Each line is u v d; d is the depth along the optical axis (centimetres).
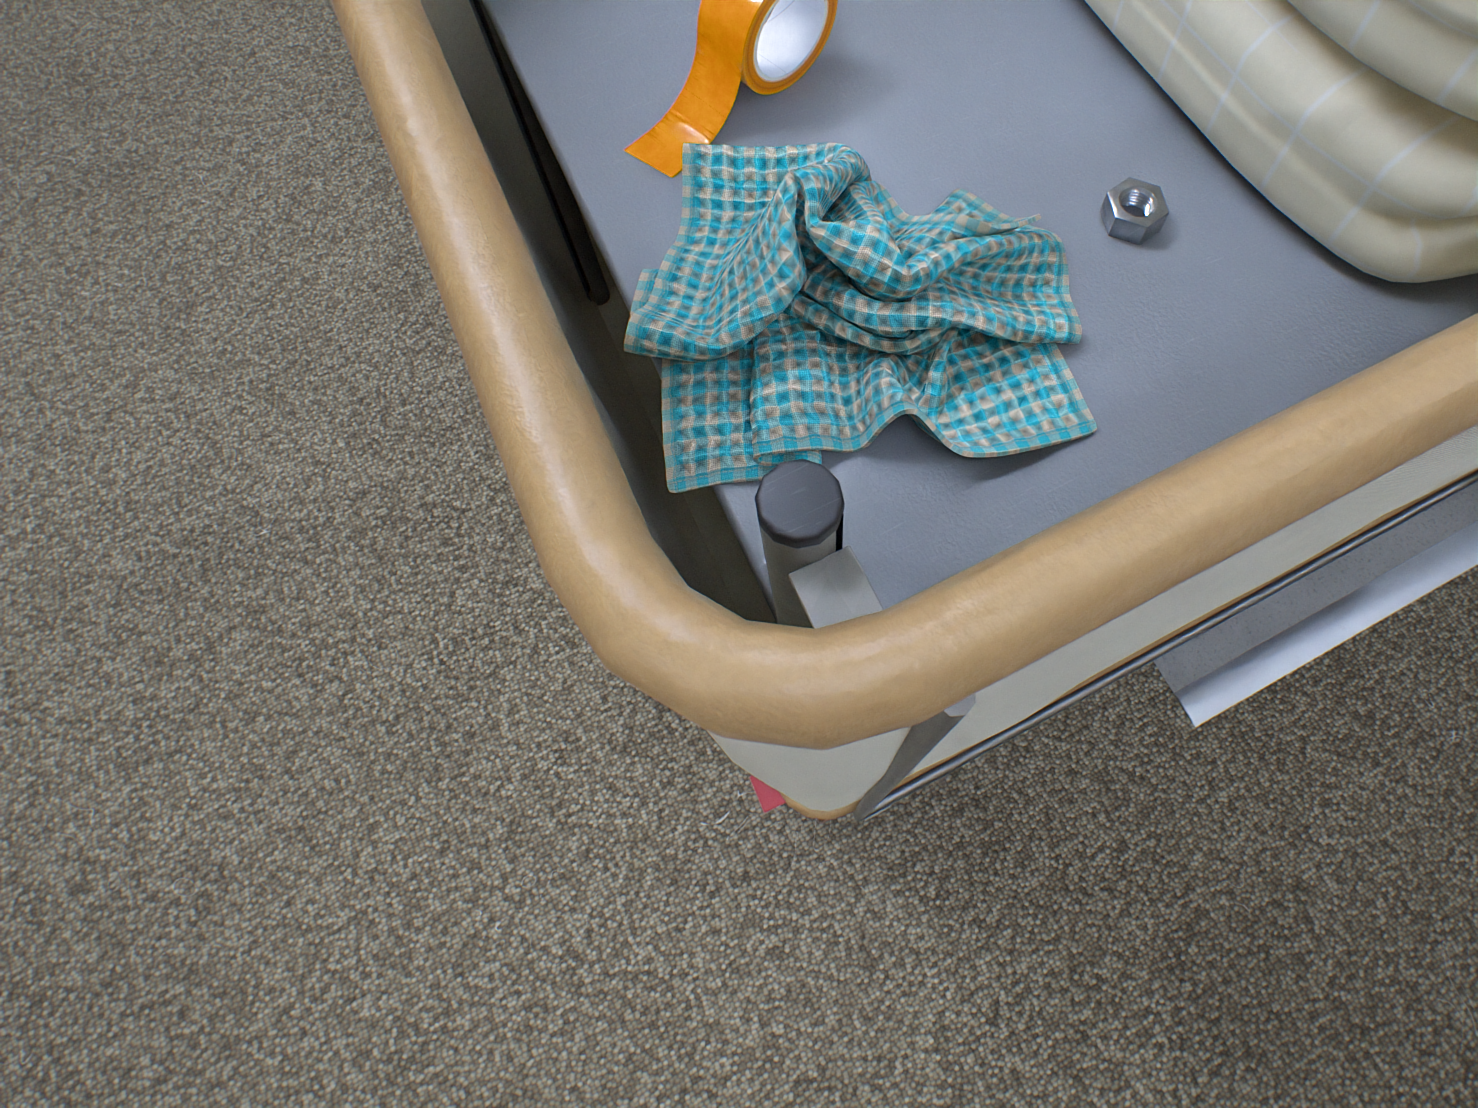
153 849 86.5
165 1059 79.5
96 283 113.9
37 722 91.3
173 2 135.5
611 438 55.2
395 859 86.5
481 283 24.0
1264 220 53.9
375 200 120.1
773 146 55.8
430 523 100.9
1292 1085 79.9
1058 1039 81.0
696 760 90.7
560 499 21.4
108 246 116.3
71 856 86.2
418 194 25.6
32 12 134.2
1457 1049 81.2
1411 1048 81.2
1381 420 22.6
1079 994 82.5
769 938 84.1
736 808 88.9
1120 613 21.8
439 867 86.2
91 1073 79.0
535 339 23.4
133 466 103.3
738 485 46.1
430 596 97.4
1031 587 20.6
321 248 116.7
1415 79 42.5
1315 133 47.9
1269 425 23.2
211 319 111.9
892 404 44.9
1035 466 46.8
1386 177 46.4
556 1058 79.9
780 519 23.7
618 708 92.7
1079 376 49.1
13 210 118.6
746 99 57.4
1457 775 91.1
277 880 85.5
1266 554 41.0
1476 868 87.5
